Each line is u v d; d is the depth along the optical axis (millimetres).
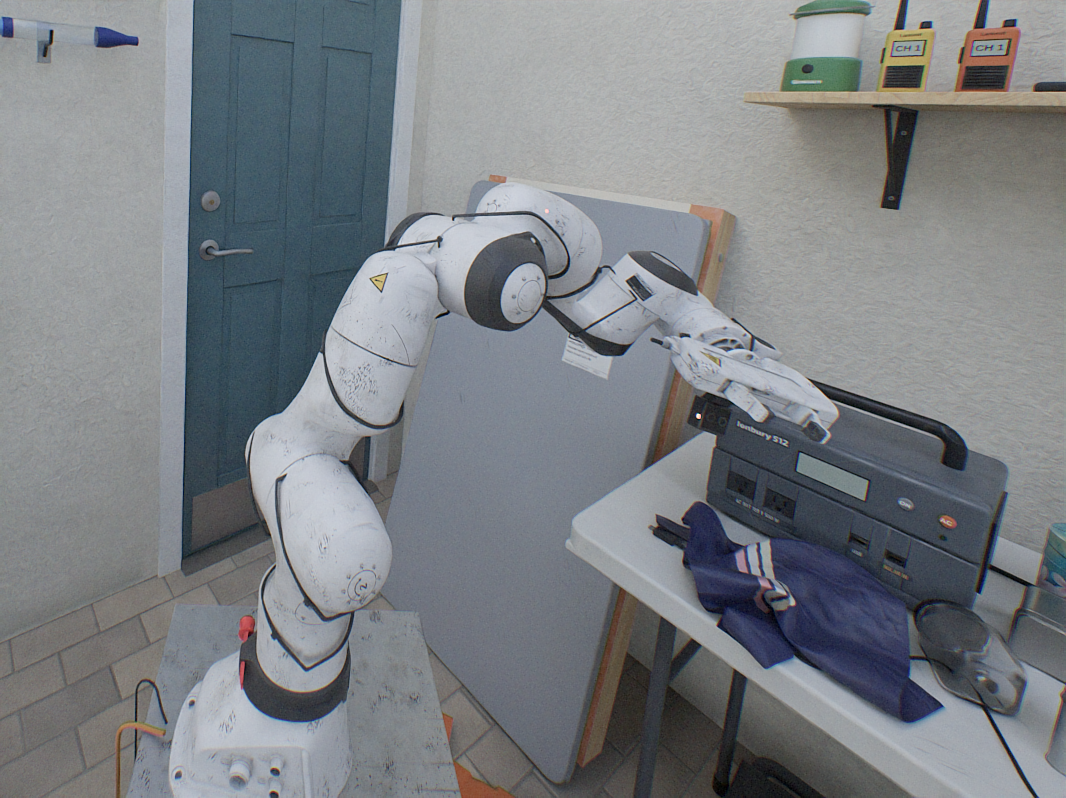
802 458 831
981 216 952
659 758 1231
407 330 605
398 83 1901
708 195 1286
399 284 610
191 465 1658
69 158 1342
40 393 1381
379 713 736
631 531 877
